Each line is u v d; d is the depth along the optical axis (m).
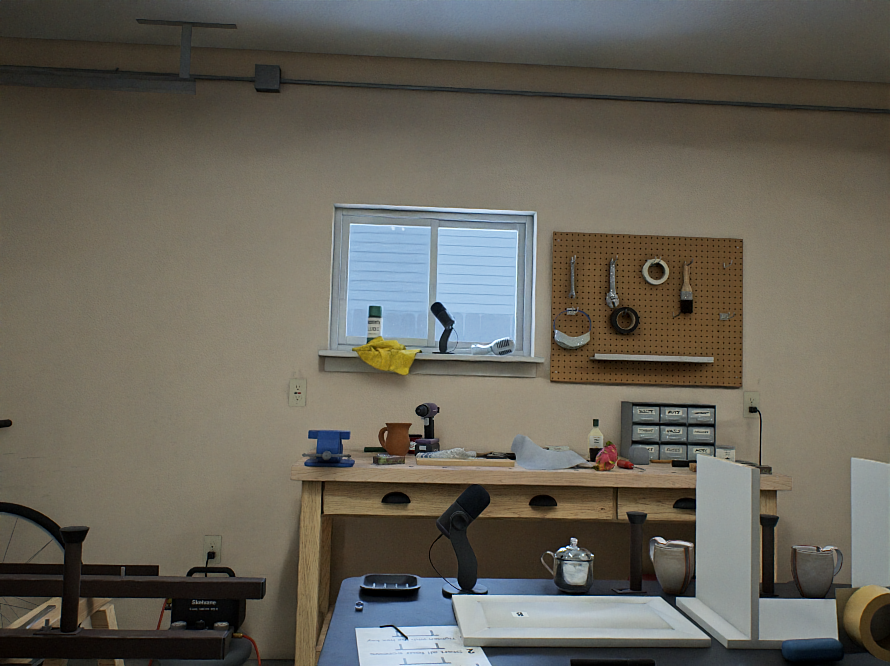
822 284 3.485
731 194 3.486
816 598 1.689
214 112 3.369
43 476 3.233
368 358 3.232
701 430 3.239
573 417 3.381
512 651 1.316
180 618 2.933
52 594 1.614
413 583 1.703
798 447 3.433
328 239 3.365
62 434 3.248
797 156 3.515
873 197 3.525
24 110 3.321
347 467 2.699
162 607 2.930
